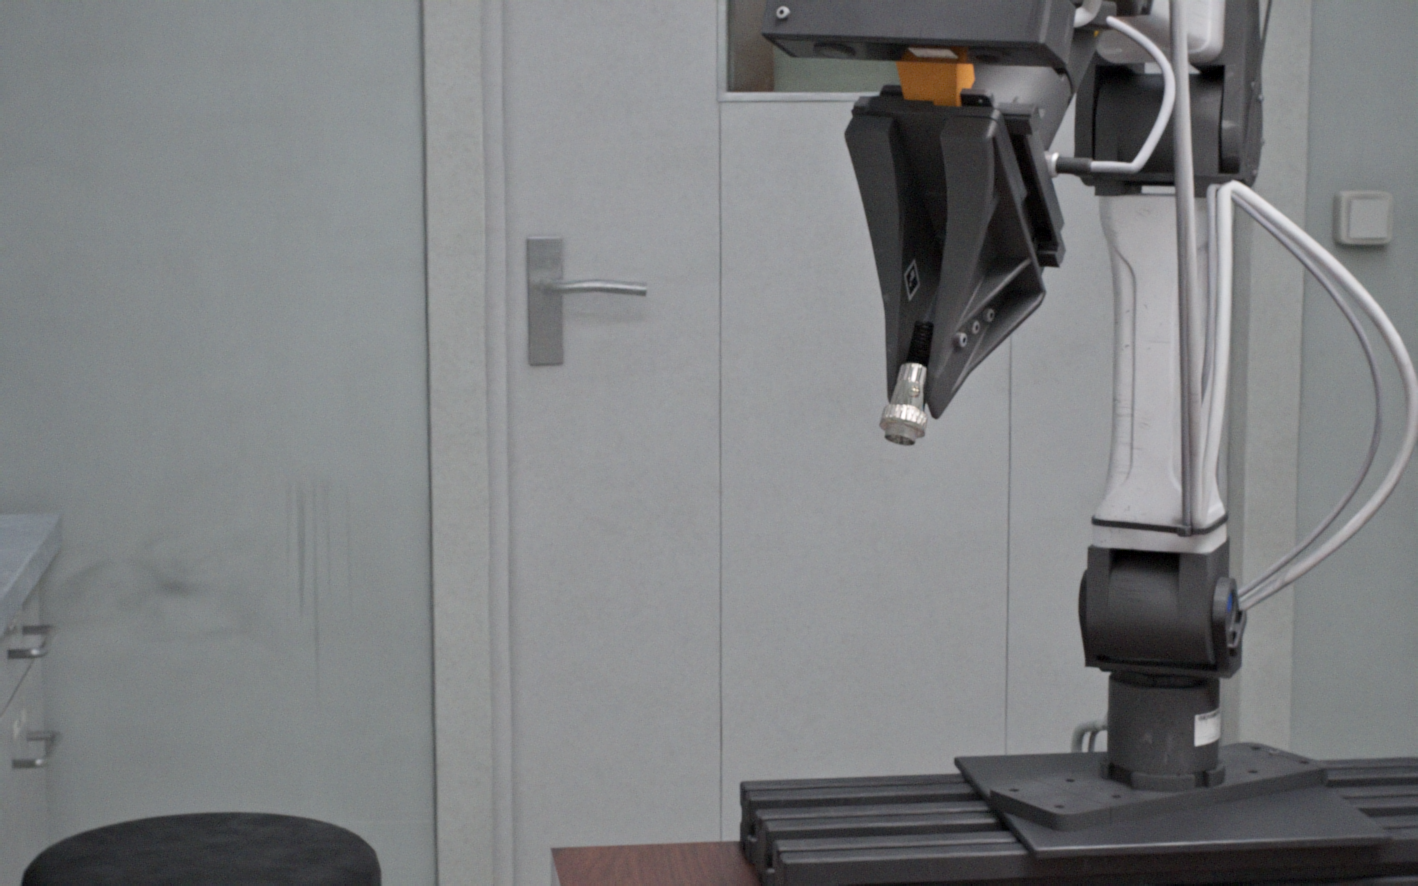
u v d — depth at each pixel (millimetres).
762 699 3473
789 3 1104
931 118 1107
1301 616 3460
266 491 3285
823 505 3446
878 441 3443
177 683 3305
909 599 3477
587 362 3385
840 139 3382
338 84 3226
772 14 1107
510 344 3371
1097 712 3527
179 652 3300
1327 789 1545
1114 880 1462
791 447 3431
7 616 2754
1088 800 1486
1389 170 3390
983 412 3453
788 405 3422
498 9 3290
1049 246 1156
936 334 1119
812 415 3428
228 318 3250
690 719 3466
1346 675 3478
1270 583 1520
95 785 3311
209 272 3240
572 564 3419
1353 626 3470
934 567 3474
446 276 3261
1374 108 3377
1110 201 1457
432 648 3336
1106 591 1482
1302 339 3408
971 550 3477
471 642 3328
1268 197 3365
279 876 2443
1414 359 3429
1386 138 3384
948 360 1126
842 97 3373
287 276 3251
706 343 3399
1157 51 1152
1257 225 3368
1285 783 1540
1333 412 3426
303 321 3261
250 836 2571
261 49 3210
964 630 3491
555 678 3438
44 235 3211
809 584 3459
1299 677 3471
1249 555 3428
